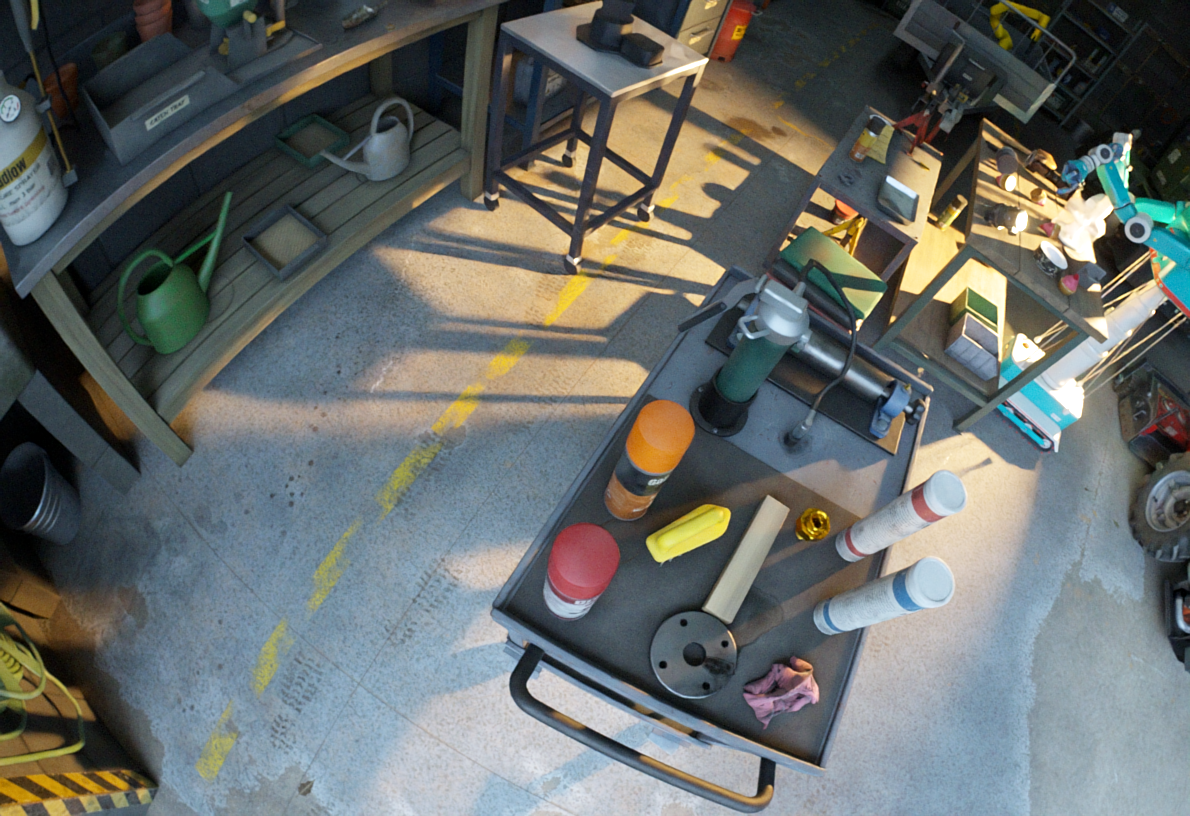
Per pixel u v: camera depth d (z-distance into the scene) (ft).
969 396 6.895
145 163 1.826
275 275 3.785
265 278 3.736
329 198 4.463
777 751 2.003
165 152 1.934
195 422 3.380
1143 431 8.822
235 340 3.432
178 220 3.462
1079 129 20.560
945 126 10.133
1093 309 5.627
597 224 5.924
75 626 1.702
